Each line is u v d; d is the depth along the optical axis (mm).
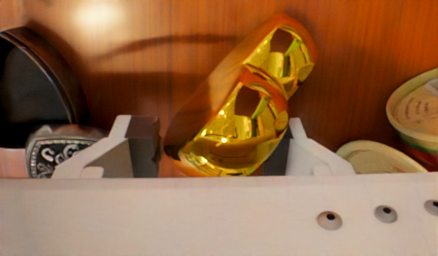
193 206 85
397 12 183
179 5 157
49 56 140
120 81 163
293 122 142
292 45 136
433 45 194
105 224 76
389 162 166
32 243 68
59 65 144
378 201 97
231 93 114
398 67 194
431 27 190
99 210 79
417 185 106
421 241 88
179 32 161
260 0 165
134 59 161
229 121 111
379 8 180
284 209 89
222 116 111
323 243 83
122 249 72
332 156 125
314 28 176
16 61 146
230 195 90
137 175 126
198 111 131
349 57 186
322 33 178
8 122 155
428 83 191
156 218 80
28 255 65
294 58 137
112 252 71
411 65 196
